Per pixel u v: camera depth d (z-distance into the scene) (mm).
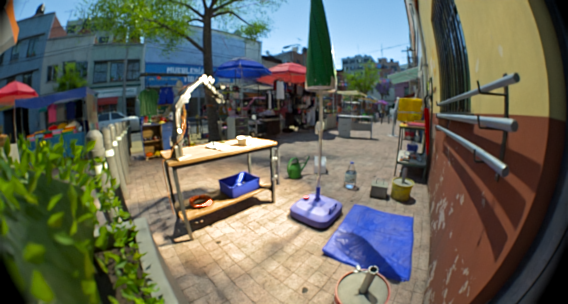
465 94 458
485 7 186
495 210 213
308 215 1356
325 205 1457
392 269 737
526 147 115
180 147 1061
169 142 3335
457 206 564
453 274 307
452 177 775
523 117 129
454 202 627
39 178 98
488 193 286
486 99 358
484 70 342
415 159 2223
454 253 392
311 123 7625
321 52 1201
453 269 329
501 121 187
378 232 1136
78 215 187
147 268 322
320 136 1398
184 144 3889
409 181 1615
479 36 312
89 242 129
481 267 163
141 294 260
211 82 1323
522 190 108
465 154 597
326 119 7573
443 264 449
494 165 208
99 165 615
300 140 5416
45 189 102
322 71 1212
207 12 4078
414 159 2228
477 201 356
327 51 1207
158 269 335
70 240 68
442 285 341
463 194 524
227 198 1469
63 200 151
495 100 284
